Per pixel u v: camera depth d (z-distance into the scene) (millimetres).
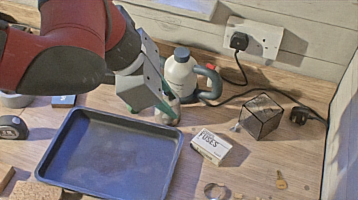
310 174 956
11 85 438
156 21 1132
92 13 512
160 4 993
